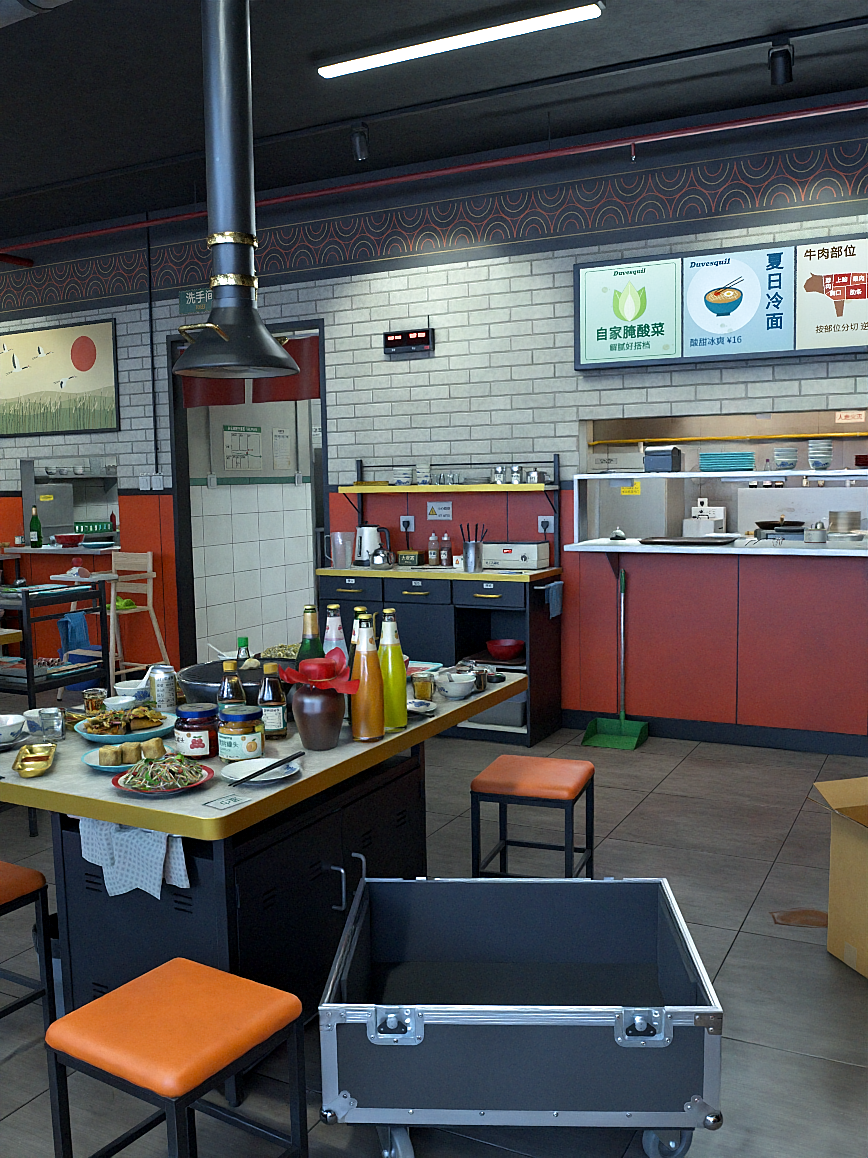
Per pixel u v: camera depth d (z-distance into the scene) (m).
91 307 6.684
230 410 7.027
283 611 7.646
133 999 1.759
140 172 5.565
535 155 4.802
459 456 5.577
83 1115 2.158
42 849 3.767
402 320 5.653
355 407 5.845
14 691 4.233
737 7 3.692
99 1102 2.205
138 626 6.771
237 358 2.348
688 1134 1.973
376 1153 2.024
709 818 3.977
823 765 4.658
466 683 2.660
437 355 5.577
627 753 4.934
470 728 5.268
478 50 4.052
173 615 6.622
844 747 4.807
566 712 5.436
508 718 5.137
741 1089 2.209
